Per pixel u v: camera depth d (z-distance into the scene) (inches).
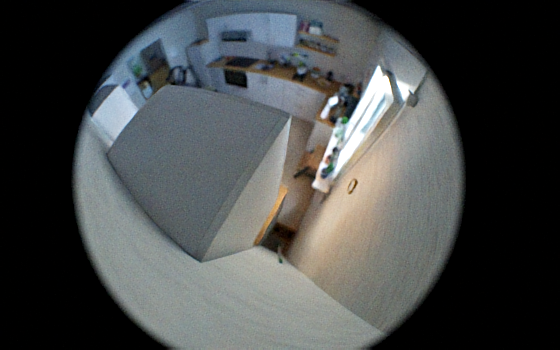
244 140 11.62
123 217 5.53
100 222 3.19
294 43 71.40
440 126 6.95
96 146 9.72
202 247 8.65
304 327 5.07
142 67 156.00
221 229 9.43
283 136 13.45
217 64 102.12
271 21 59.18
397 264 8.16
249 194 11.96
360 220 20.04
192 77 126.47
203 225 9.20
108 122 24.88
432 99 7.93
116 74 48.66
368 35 46.68
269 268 20.32
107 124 24.80
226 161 10.94
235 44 96.04
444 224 4.83
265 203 21.87
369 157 26.93
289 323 5.22
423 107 10.11
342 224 26.51
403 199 11.63
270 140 11.61
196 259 8.45
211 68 105.48
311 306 9.14
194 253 8.47
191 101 13.85
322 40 68.03
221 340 2.42
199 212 9.52
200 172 10.62
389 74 22.03
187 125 12.45
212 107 13.24
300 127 116.62
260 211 21.04
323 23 55.09
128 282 2.25
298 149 108.67
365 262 13.13
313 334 4.39
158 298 2.71
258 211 19.51
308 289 15.88
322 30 60.62
